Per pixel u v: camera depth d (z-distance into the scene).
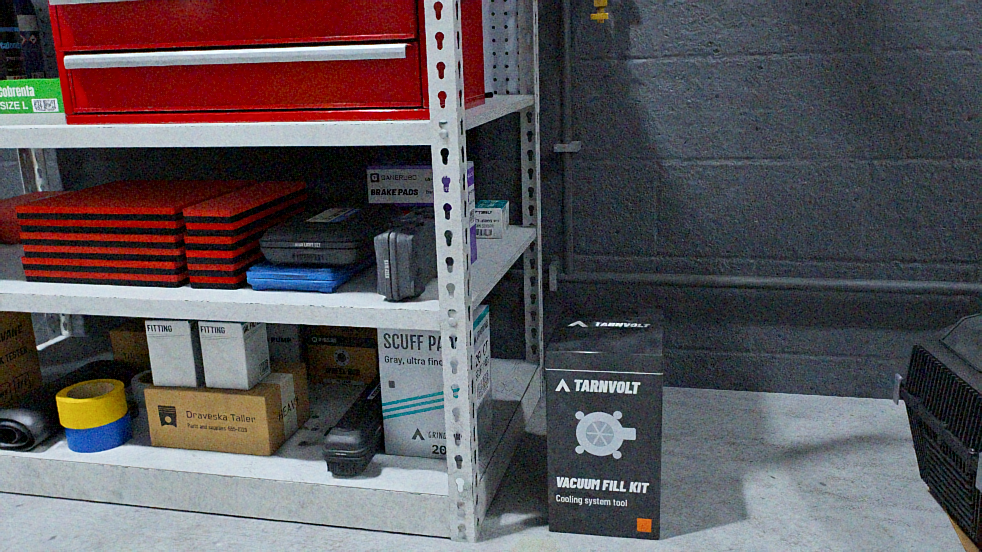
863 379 1.813
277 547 1.349
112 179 2.113
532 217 1.816
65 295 1.406
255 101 1.283
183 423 1.511
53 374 1.909
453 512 1.336
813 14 1.659
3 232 1.789
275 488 1.405
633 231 1.847
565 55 1.738
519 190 1.882
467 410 1.286
